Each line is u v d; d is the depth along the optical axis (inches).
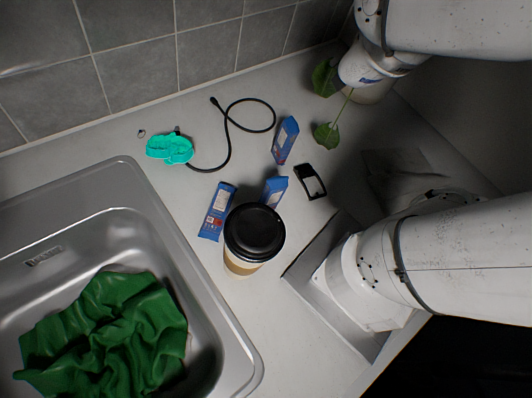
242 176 24.28
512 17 6.97
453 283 7.96
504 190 29.16
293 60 32.22
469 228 7.40
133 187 21.93
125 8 18.49
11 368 21.12
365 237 11.61
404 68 12.77
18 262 19.17
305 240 22.78
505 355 37.76
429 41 8.79
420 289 9.13
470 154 30.16
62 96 20.51
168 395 22.17
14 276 20.01
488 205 7.20
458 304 8.20
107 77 21.42
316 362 19.05
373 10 9.96
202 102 27.01
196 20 22.16
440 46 8.66
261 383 17.93
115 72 21.49
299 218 23.55
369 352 19.49
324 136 24.42
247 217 15.46
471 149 29.87
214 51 25.59
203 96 27.36
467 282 7.58
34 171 21.09
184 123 25.55
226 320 19.07
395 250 9.60
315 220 23.75
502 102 26.08
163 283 25.61
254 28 26.29
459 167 29.75
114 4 17.94
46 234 19.29
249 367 18.13
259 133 26.67
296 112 28.76
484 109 27.41
